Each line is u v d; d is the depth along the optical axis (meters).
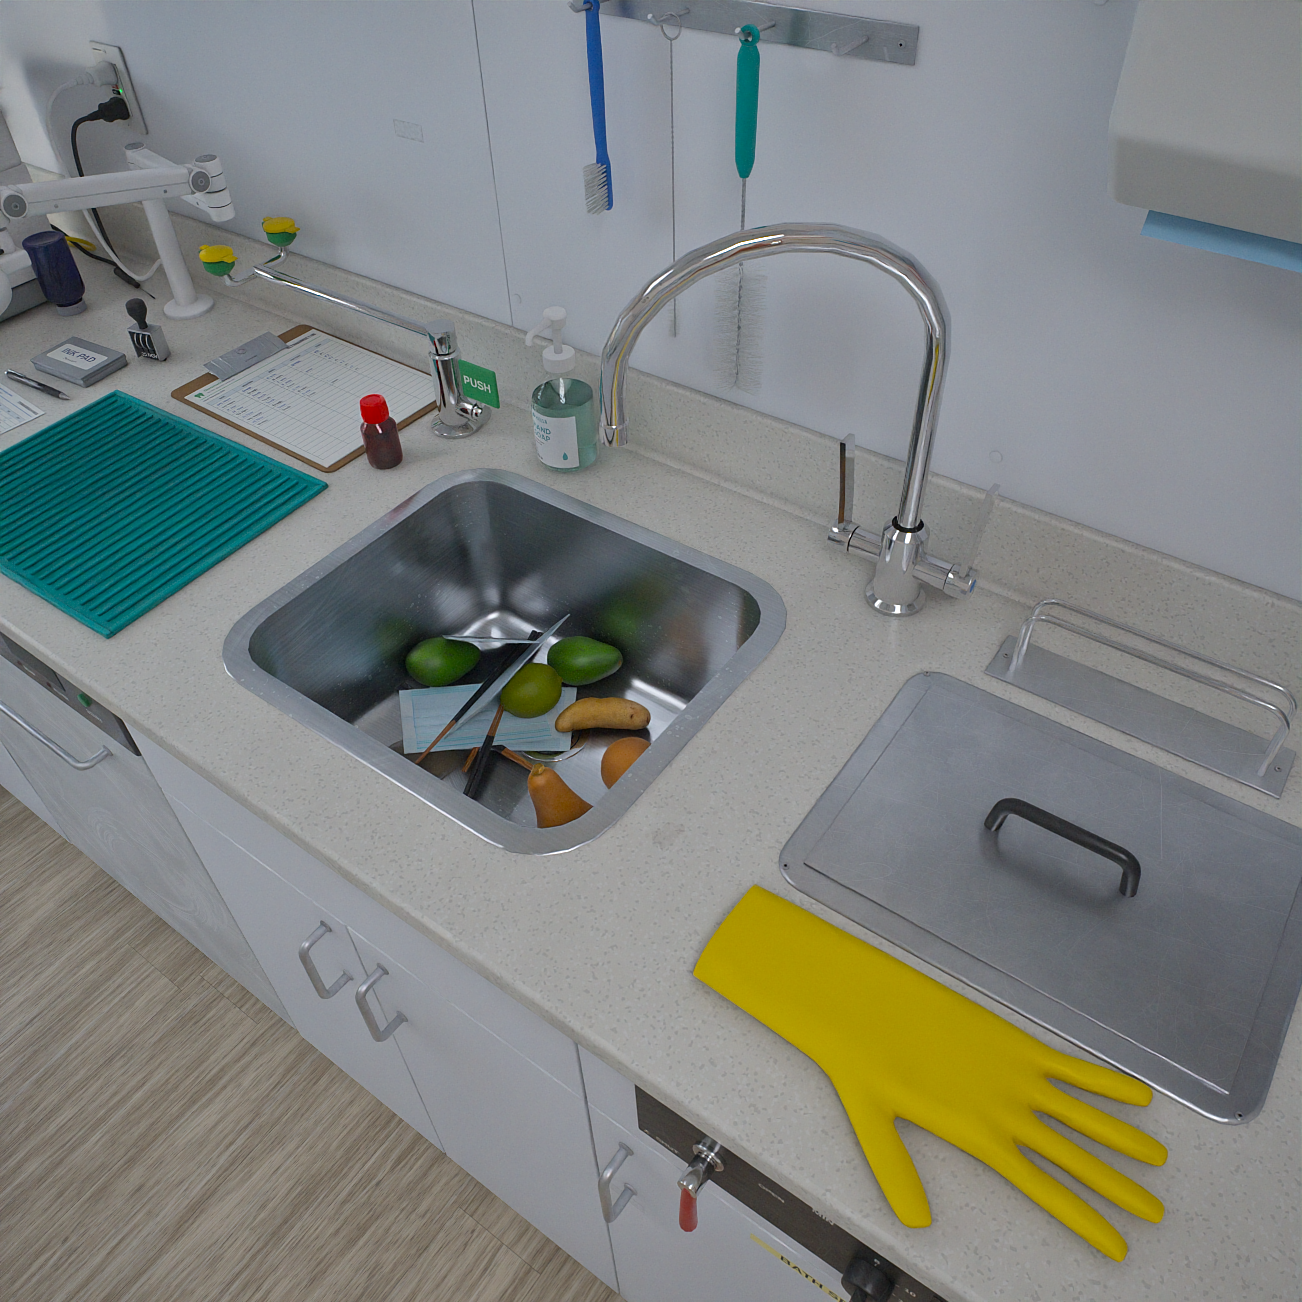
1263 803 0.866
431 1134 1.429
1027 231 0.846
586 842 0.858
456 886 0.833
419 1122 1.429
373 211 1.299
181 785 1.102
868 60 0.840
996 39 0.775
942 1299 0.686
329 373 1.397
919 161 0.864
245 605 1.078
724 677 0.983
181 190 1.233
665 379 1.177
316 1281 1.437
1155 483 0.907
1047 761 0.898
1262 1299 0.611
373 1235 1.477
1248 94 0.595
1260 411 0.820
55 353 1.438
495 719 1.195
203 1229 1.487
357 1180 1.531
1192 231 0.703
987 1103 0.679
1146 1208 0.637
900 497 0.974
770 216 0.977
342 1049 1.447
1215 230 0.696
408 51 1.115
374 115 1.200
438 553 1.237
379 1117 1.596
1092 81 0.754
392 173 1.239
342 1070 1.650
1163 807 0.860
